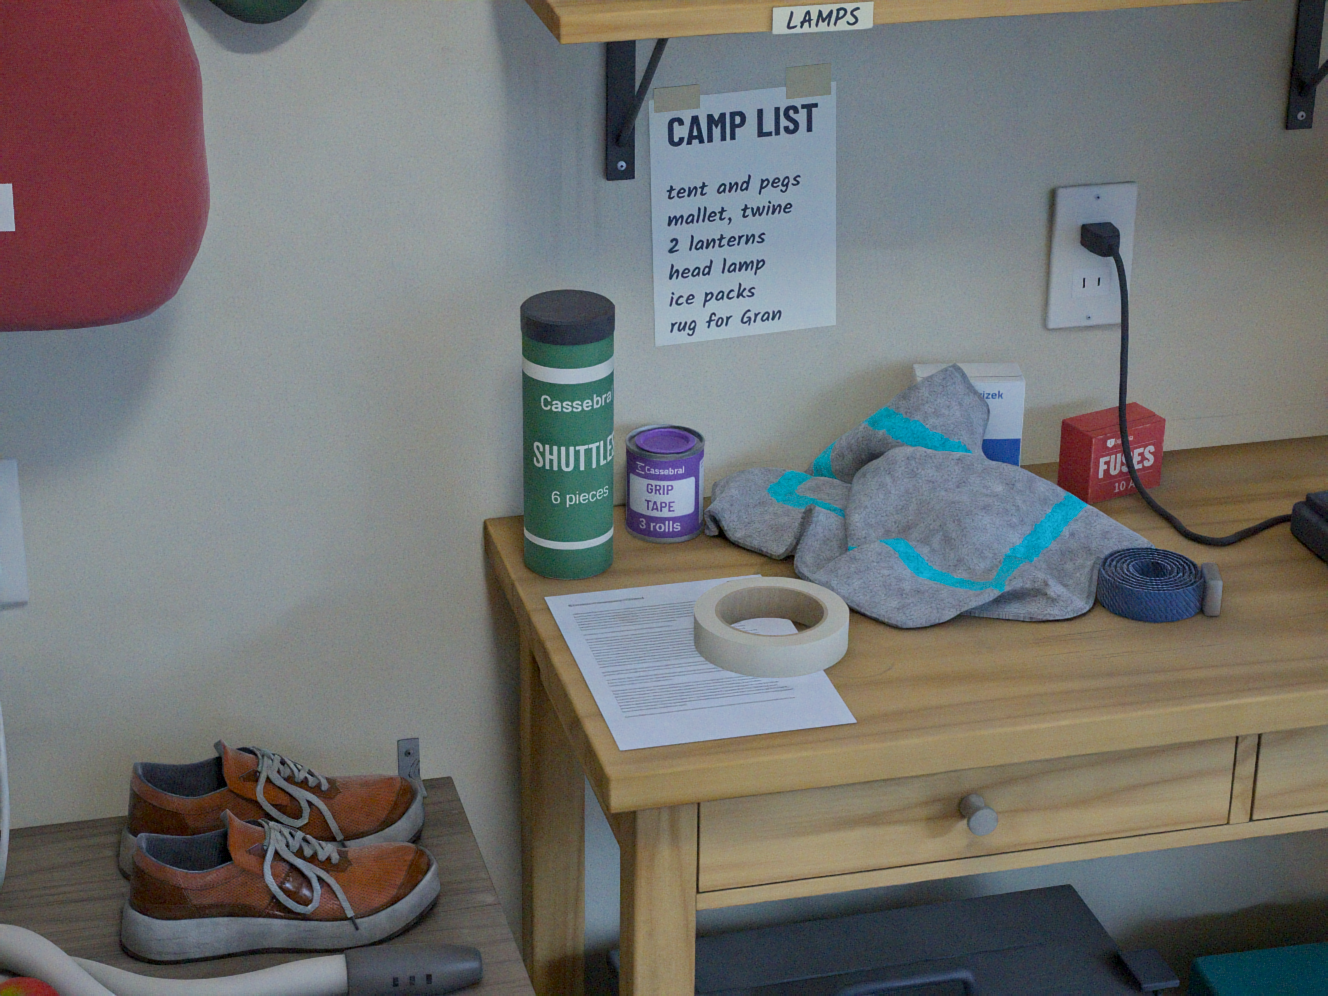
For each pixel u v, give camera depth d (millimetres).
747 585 2176
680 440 2306
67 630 2295
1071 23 2296
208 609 2317
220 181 2178
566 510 2216
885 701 2072
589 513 2222
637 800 1987
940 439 2295
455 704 2408
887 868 2098
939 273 2357
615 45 2203
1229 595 2228
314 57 2157
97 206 2002
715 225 2290
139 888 2163
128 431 2240
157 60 1994
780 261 2316
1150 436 2379
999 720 2048
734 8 1965
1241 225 2408
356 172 2201
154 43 1990
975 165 2326
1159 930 2686
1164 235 2394
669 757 1998
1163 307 2421
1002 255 2364
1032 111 2319
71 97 1973
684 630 2165
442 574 2356
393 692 2389
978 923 2484
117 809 2370
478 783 2444
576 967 2474
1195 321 2434
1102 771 2108
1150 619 2183
